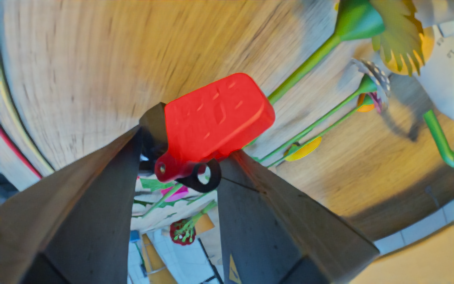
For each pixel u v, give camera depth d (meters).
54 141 0.063
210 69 0.078
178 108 0.068
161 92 0.077
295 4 0.060
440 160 0.183
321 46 0.053
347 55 0.119
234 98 0.054
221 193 0.074
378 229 0.306
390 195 0.291
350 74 0.160
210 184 0.062
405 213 0.251
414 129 0.242
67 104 0.053
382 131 0.309
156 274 0.628
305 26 0.075
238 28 0.063
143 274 1.321
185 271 1.490
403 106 0.260
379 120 0.313
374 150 0.328
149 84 0.069
